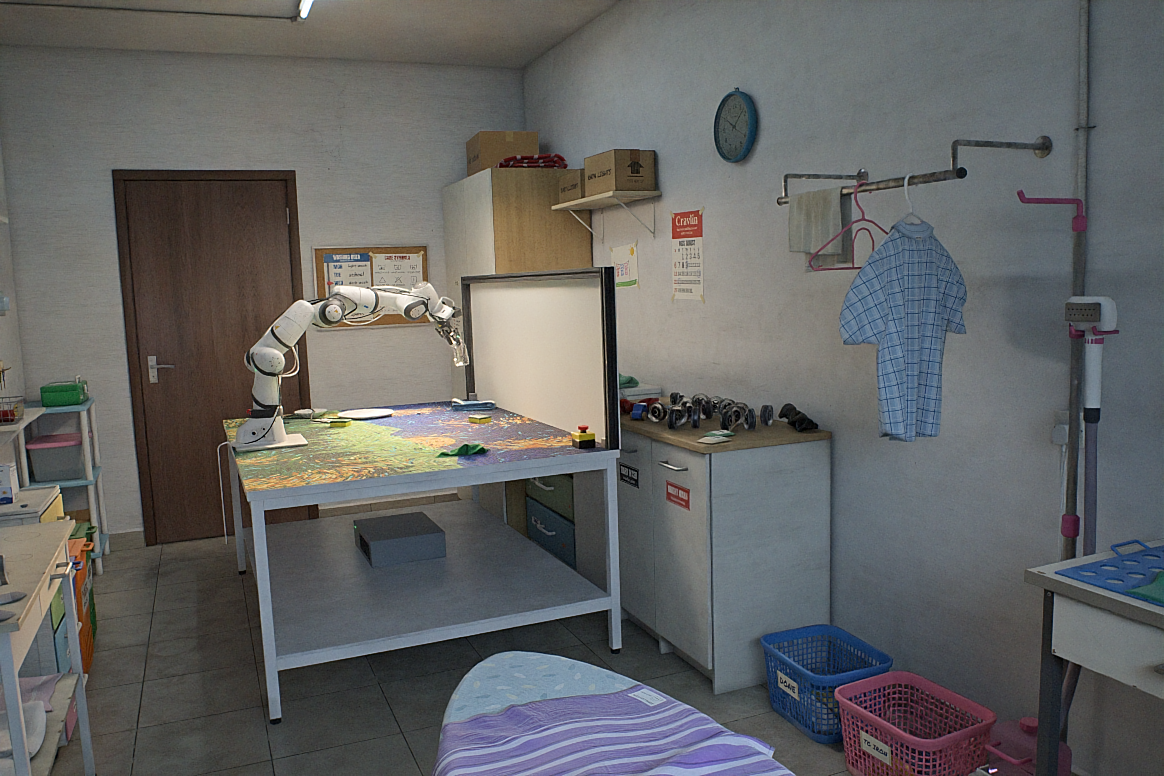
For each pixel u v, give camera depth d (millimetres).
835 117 3004
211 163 5072
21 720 1790
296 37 4782
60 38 4567
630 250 4498
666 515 3257
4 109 4655
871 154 2860
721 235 3717
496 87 5657
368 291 3905
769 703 2990
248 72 5098
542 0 4326
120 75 4850
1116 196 2098
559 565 3803
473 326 4904
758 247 3480
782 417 3259
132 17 4291
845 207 2568
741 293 3615
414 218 5543
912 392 2333
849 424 3067
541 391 4039
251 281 5219
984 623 2577
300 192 5272
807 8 3088
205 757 2749
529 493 4781
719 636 3049
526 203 4745
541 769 973
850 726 2502
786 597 3141
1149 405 2064
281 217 5248
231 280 5177
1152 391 2055
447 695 3135
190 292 5099
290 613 3331
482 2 4321
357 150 5373
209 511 5253
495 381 4630
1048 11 2221
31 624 2001
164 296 5049
